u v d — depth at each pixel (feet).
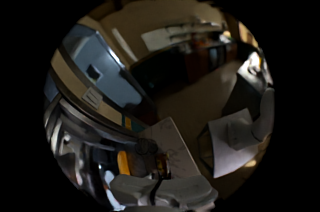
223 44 2.818
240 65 3.689
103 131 0.664
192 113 4.186
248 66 0.825
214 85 4.473
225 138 0.808
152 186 0.222
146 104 5.115
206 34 3.443
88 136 4.303
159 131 1.174
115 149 1.296
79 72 0.471
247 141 0.295
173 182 0.257
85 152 2.243
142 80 5.691
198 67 4.340
